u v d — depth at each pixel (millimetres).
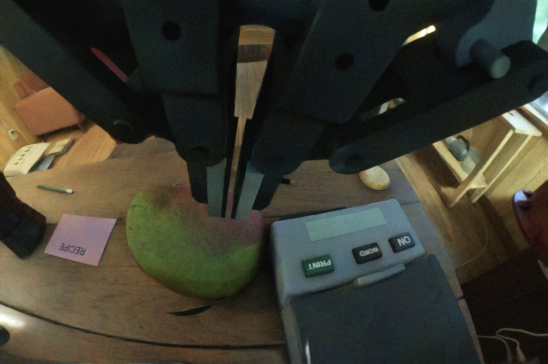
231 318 202
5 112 1379
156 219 146
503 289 450
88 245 257
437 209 1091
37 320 182
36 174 377
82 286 220
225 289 163
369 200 288
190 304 212
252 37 1267
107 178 347
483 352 461
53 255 247
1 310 179
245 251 165
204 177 69
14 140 1540
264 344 184
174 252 142
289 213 284
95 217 289
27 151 1377
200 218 155
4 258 236
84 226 278
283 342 184
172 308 209
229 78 53
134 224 146
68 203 313
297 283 144
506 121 600
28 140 1742
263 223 196
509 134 614
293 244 164
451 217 1042
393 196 290
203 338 189
